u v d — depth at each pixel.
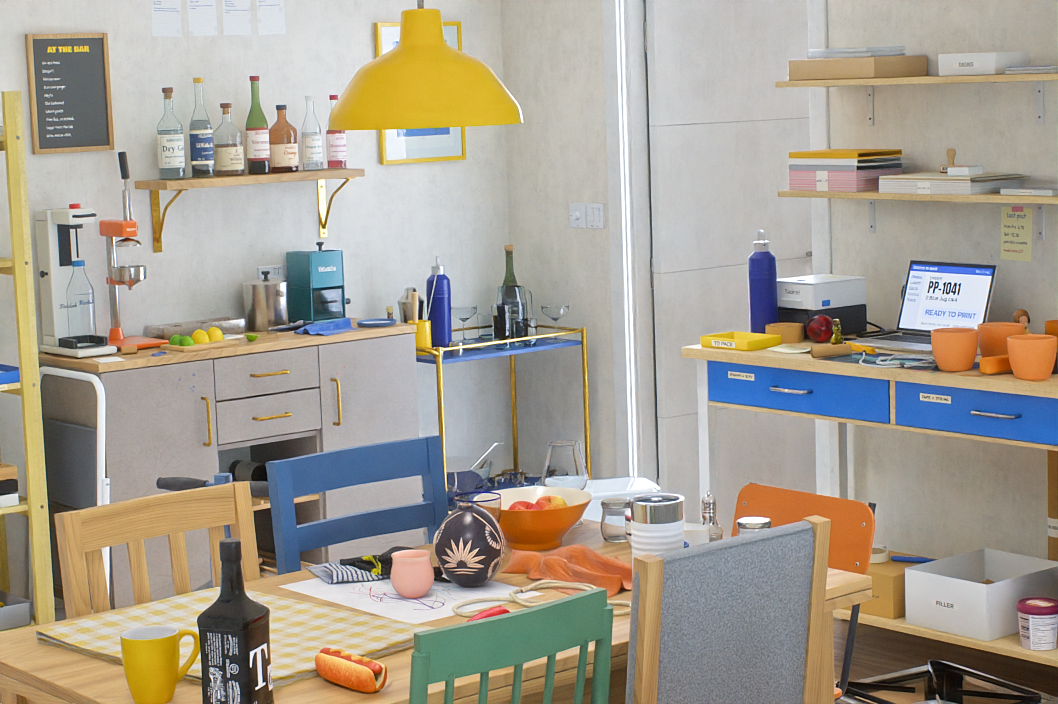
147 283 6.789
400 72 3.610
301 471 4.249
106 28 6.631
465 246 7.602
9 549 6.549
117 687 3.378
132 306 6.761
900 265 6.347
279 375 6.611
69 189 6.590
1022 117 5.955
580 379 7.511
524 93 7.576
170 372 6.361
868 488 6.539
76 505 6.308
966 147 6.114
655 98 7.219
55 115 6.521
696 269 7.393
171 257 6.838
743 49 7.445
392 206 7.383
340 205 7.244
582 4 7.293
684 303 7.367
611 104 7.212
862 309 6.279
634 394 7.318
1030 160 5.950
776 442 7.693
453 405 7.620
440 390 6.985
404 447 4.407
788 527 3.602
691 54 7.299
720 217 7.439
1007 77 5.662
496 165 7.665
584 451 7.536
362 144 7.283
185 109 6.831
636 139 7.221
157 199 6.784
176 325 6.810
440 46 3.681
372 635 3.578
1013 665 6.009
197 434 6.437
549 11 7.426
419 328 7.122
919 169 6.254
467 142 7.573
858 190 6.150
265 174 6.863
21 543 6.573
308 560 6.853
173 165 6.652
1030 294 5.999
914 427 5.547
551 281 7.574
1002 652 5.456
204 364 6.435
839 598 3.883
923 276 6.117
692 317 7.395
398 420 6.918
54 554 6.425
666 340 7.329
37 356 6.201
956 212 6.167
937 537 6.351
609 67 7.200
